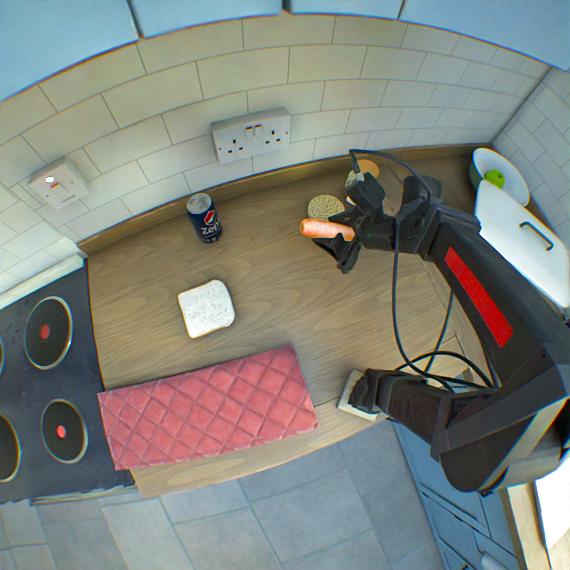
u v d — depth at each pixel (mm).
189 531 1048
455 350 542
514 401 104
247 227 604
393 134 598
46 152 283
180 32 232
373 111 503
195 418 450
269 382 480
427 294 581
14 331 482
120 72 245
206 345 515
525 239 442
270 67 338
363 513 1147
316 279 574
